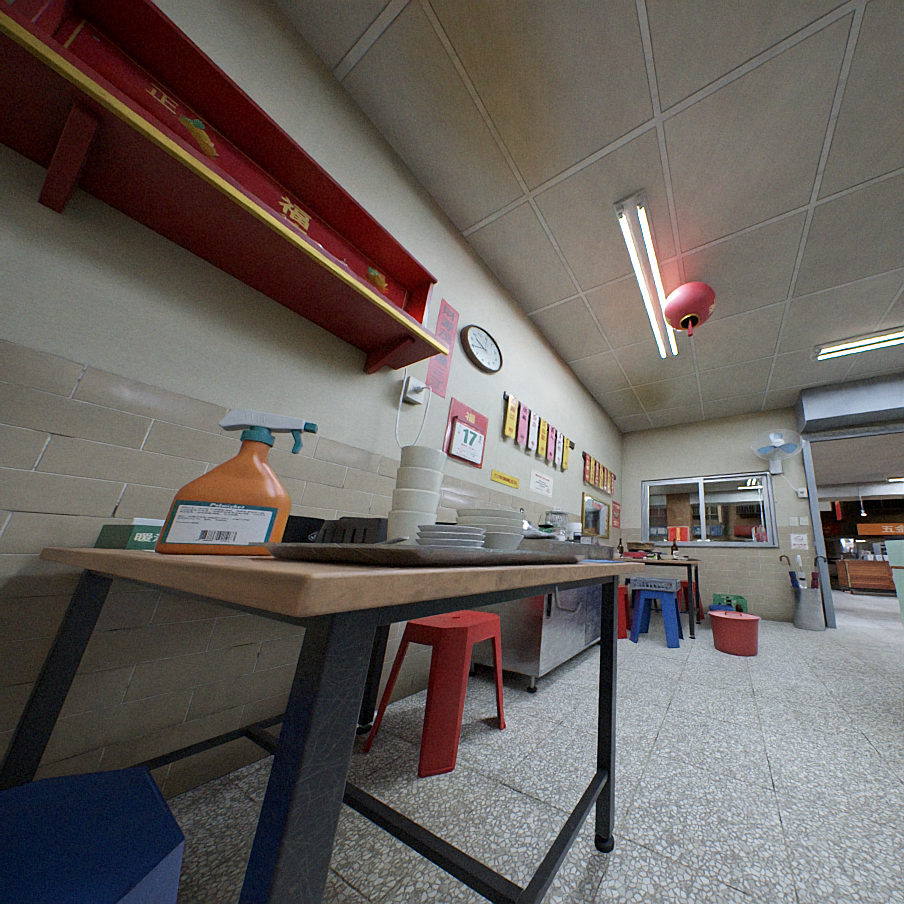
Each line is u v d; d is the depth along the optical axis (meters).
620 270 1.805
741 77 1.071
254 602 0.163
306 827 0.183
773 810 0.702
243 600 0.169
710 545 3.372
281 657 0.870
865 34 0.977
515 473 1.918
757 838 0.630
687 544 3.479
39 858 0.215
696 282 1.721
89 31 0.646
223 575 0.189
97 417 0.633
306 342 0.968
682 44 1.006
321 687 0.194
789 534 3.049
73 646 0.538
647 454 3.918
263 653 0.837
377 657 0.999
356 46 1.028
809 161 1.290
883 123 1.173
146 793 0.273
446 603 0.287
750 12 0.944
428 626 0.925
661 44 1.007
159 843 0.228
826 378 2.800
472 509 0.470
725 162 1.301
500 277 1.874
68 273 0.614
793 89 1.095
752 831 0.646
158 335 0.709
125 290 0.673
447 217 1.536
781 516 3.115
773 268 1.765
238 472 0.399
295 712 0.195
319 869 0.187
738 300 1.989
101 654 0.622
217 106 0.769
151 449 0.691
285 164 0.881
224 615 0.776
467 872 0.416
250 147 0.846
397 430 1.226
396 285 1.248
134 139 0.551
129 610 0.653
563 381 2.611
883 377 2.724
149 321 0.699
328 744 0.195
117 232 0.668
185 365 0.743
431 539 0.353
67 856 0.217
